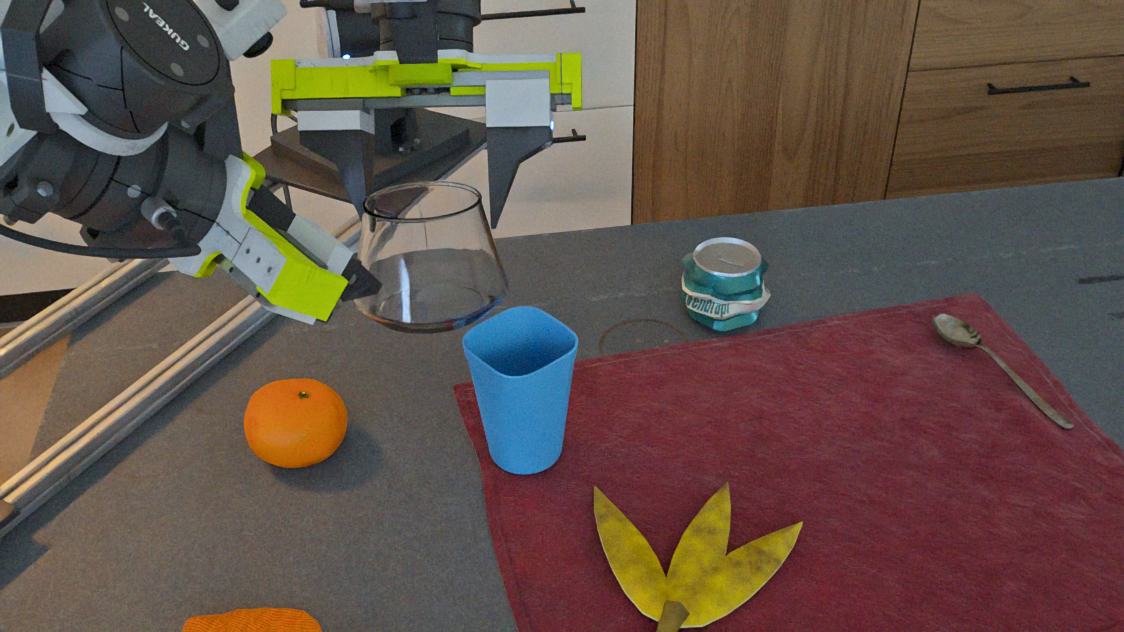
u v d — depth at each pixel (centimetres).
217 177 50.2
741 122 230.9
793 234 97.5
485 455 74.7
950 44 227.7
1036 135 244.9
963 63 230.9
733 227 98.6
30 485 70.5
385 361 83.7
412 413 78.8
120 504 71.8
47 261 224.0
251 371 83.0
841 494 71.2
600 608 64.0
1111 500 70.2
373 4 63.1
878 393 79.3
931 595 64.3
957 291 89.9
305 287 47.4
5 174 43.2
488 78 62.9
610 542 66.8
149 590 65.9
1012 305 88.2
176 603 65.1
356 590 65.7
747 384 80.3
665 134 229.7
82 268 226.3
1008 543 67.4
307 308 48.0
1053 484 71.5
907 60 228.3
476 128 109.7
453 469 74.1
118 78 40.3
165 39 42.0
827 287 90.7
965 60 230.5
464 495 72.1
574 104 63.6
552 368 67.1
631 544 66.3
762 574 64.9
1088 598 63.8
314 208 226.8
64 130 42.7
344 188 100.2
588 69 218.2
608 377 81.2
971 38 227.6
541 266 94.0
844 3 218.4
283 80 64.2
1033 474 72.3
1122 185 103.7
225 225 49.9
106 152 43.2
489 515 70.2
